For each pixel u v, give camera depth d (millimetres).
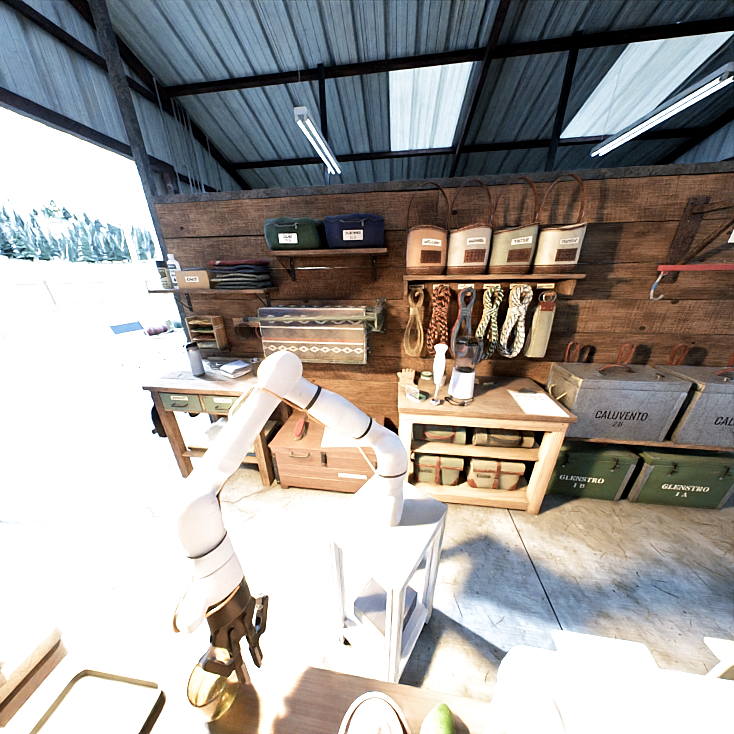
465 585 1317
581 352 1768
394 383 2053
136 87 2662
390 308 1832
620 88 2877
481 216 1550
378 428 772
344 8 2278
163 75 2883
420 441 1746
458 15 2299
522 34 2425
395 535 814
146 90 2766
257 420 531
